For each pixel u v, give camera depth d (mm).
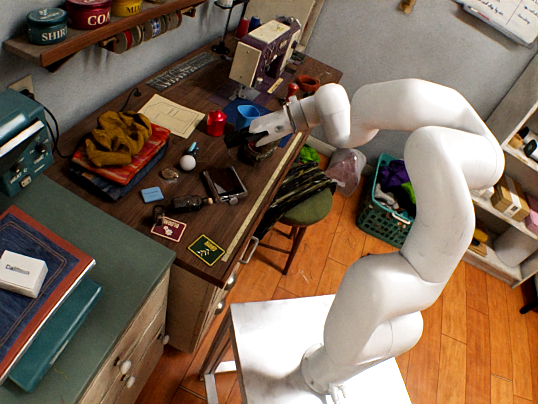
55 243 522
